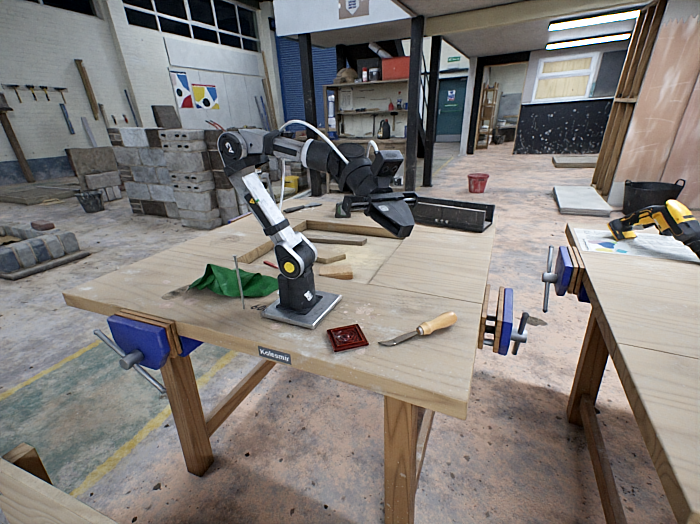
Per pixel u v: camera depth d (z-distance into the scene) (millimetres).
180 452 1488
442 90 12073
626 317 814
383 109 5445
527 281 2737
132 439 1562
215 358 2020
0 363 2096
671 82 3891
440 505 1258
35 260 3267
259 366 1679
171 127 9824
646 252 1133
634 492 1302
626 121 4455
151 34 9459
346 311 866
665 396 607
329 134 5338
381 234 1483
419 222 1512
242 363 1968
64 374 1973
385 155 568
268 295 960
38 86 7476
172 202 4615
